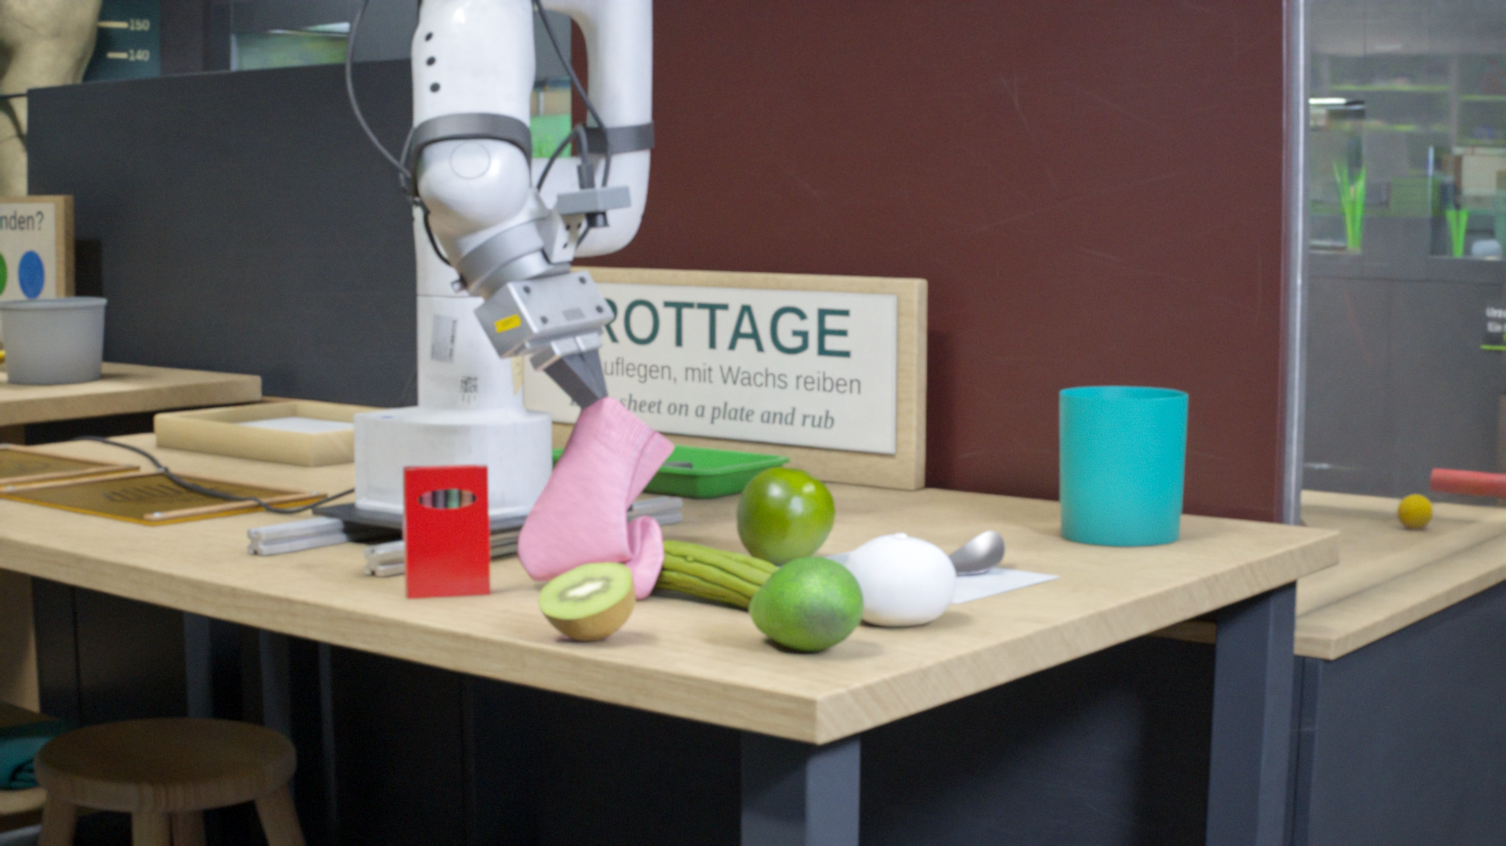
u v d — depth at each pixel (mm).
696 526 1744
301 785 2467
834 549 1636
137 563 1545
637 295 2118
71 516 1758
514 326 1423
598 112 1626
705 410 2077
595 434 1448
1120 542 1644
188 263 2666
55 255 2747
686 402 2091
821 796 1215
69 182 2821
